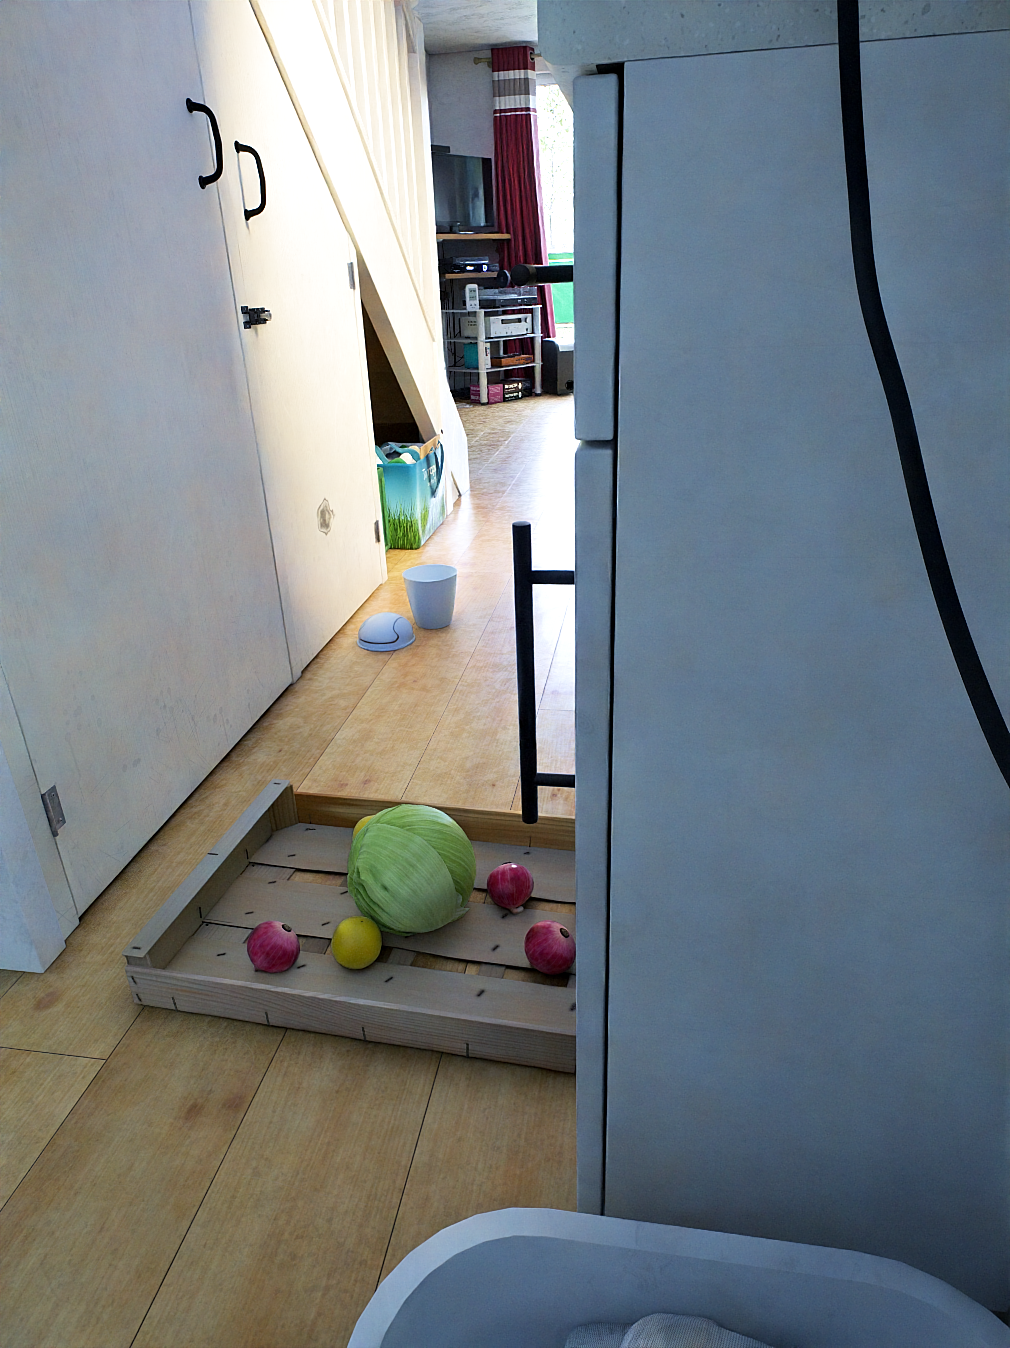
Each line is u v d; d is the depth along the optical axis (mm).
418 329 2781
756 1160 557
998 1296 573
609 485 395
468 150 6255
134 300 1275
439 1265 505
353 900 1213
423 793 1472
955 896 453
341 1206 816
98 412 1202
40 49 1067
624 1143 571
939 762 423
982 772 421
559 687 1833
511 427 5084
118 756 1274
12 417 1041
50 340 1102
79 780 1188
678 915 487
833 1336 501
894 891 457
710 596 407
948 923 460
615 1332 510
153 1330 725
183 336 1410
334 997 978
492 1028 938
